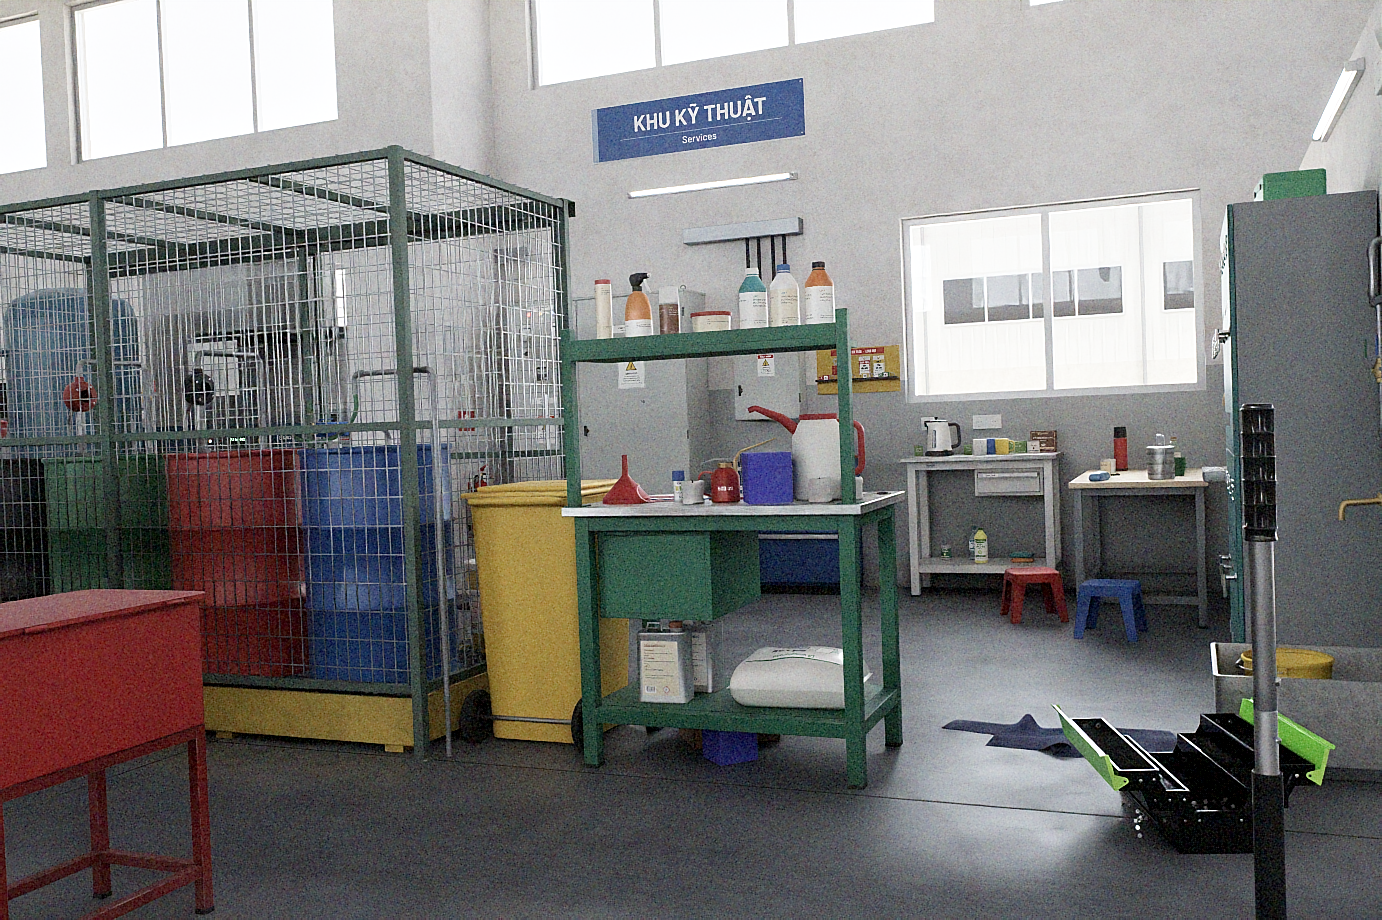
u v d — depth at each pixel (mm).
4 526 5093
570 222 8730
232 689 4502
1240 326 4137
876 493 3951
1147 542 7320
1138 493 6088
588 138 8649
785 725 3699
